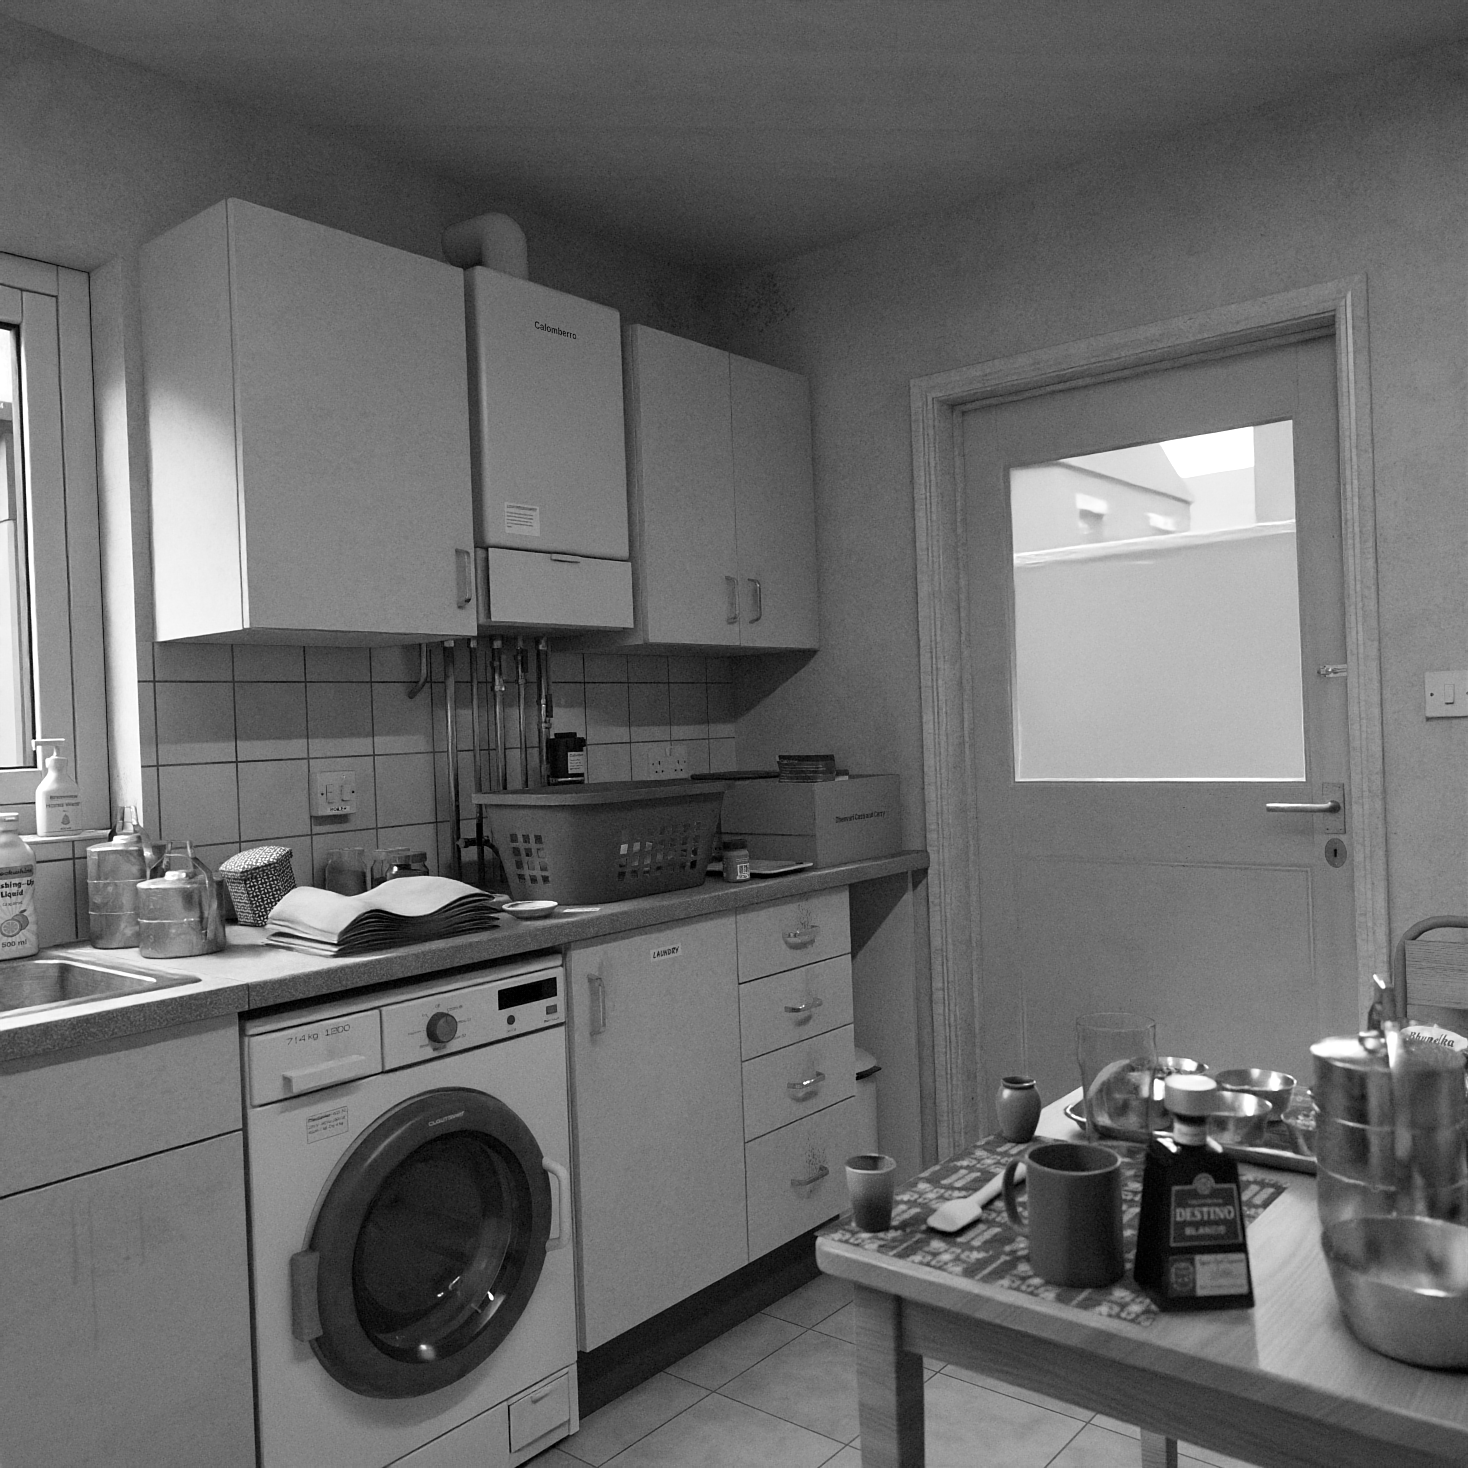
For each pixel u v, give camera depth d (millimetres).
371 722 2624
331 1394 1861
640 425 2799
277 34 2203
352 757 2588
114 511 2291
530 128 2580
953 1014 3095
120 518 2277
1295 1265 1108
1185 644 2848
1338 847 2638
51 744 2180
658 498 2834
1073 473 3005
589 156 2716
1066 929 3035
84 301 2319
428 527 2353
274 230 2127
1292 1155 1316
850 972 2874
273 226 2126
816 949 2777
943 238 3065
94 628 2318
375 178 2664
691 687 3388
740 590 3047
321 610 2177
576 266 3103
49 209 2161
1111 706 2962
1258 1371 937
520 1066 2149
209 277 2120
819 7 2182
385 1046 1943
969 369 3007
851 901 3238
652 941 2382
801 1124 2720
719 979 2526
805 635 3243
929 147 2733
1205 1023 2831
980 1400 2312
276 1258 1799
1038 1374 1094
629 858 2420
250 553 2079
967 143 2721
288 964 1867
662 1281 2380
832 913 2826
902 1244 1181
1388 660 2473
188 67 2300
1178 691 2861
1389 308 2455
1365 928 2501
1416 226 2421
